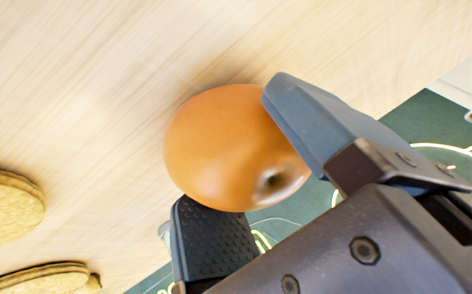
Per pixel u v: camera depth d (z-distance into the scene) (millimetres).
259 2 101
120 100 108
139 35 90
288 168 96
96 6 78
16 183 107
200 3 91
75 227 167
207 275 98
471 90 357
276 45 122
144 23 88
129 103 111
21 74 84
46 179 124
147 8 85
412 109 859
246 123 88
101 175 139
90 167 130
